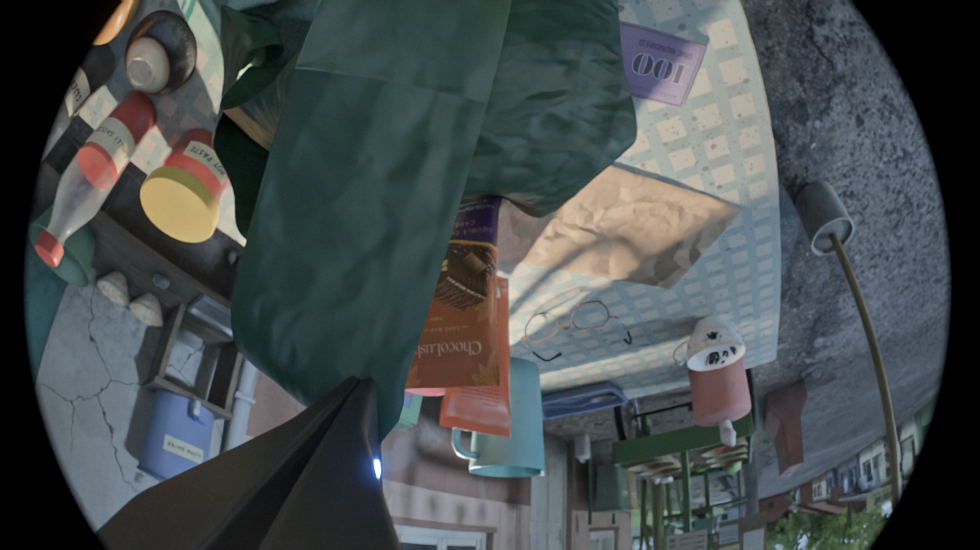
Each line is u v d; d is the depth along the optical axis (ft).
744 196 1.270
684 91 0.963
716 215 1.358
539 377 2.457
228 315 3.853
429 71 0.320
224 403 4.044
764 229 1.396
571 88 0.929
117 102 0.902
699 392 2.326
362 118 0.320
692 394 2.417
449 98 0.326
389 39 0.311
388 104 0.321
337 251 0.333
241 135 0.965
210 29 0.728
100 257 3.142
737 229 1.414
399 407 0.323
